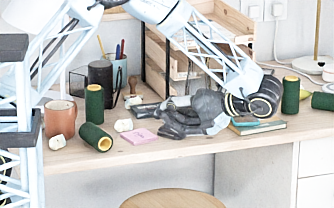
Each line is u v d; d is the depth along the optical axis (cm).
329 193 276.5
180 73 274.1
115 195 323.3
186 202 285.4
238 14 286.7
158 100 286.4
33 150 180.2
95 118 265.9
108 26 301.3
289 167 270.8
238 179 309.2
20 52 174.7
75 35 298.8
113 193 322.7
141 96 286.3
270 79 224.4
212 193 335.6
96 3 207.1
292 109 274.0
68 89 295.3
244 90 221.5
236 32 286.1
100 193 321.1
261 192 292.3
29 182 182.7
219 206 283.0
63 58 214.3
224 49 300.6
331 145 270.8
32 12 262.9
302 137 264.0
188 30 219.8
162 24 215.6
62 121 254.1
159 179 326.7
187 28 215.3
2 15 269.0
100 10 208.7
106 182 320.4
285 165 273.3
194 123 237.1
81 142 256.1
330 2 324.3
